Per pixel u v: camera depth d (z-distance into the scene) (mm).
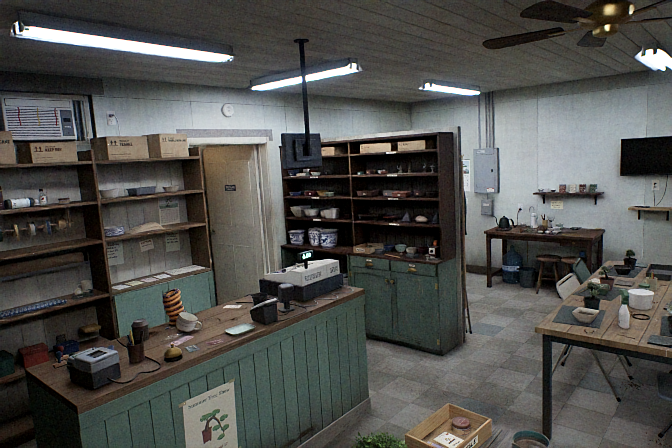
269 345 2687
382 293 4606
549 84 6103
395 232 4834
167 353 2295
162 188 4308
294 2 2333
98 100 3885
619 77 5602
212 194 5892
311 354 2973
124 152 3759
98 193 3600
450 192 4289
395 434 3172
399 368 4138
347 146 5042
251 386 2615
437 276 4200
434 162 4436
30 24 2215
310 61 3787
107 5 2218
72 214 3741
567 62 4556
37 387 2219
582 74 5431
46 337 3641
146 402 2152
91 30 2455
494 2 2525
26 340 3539
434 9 2587
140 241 4174
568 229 6041
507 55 4025
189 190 4294
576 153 6017
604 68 5076
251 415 2625
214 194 5867
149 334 2680
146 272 4229
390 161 4748
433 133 4095
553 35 2256
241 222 5630
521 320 5100
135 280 4078
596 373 3841
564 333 2802
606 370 3881
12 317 3225
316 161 3312
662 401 3378
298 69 4078
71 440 2016
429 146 4280
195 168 4312
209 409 2411
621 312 2805
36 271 3455
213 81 4444
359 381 3369
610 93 5684
